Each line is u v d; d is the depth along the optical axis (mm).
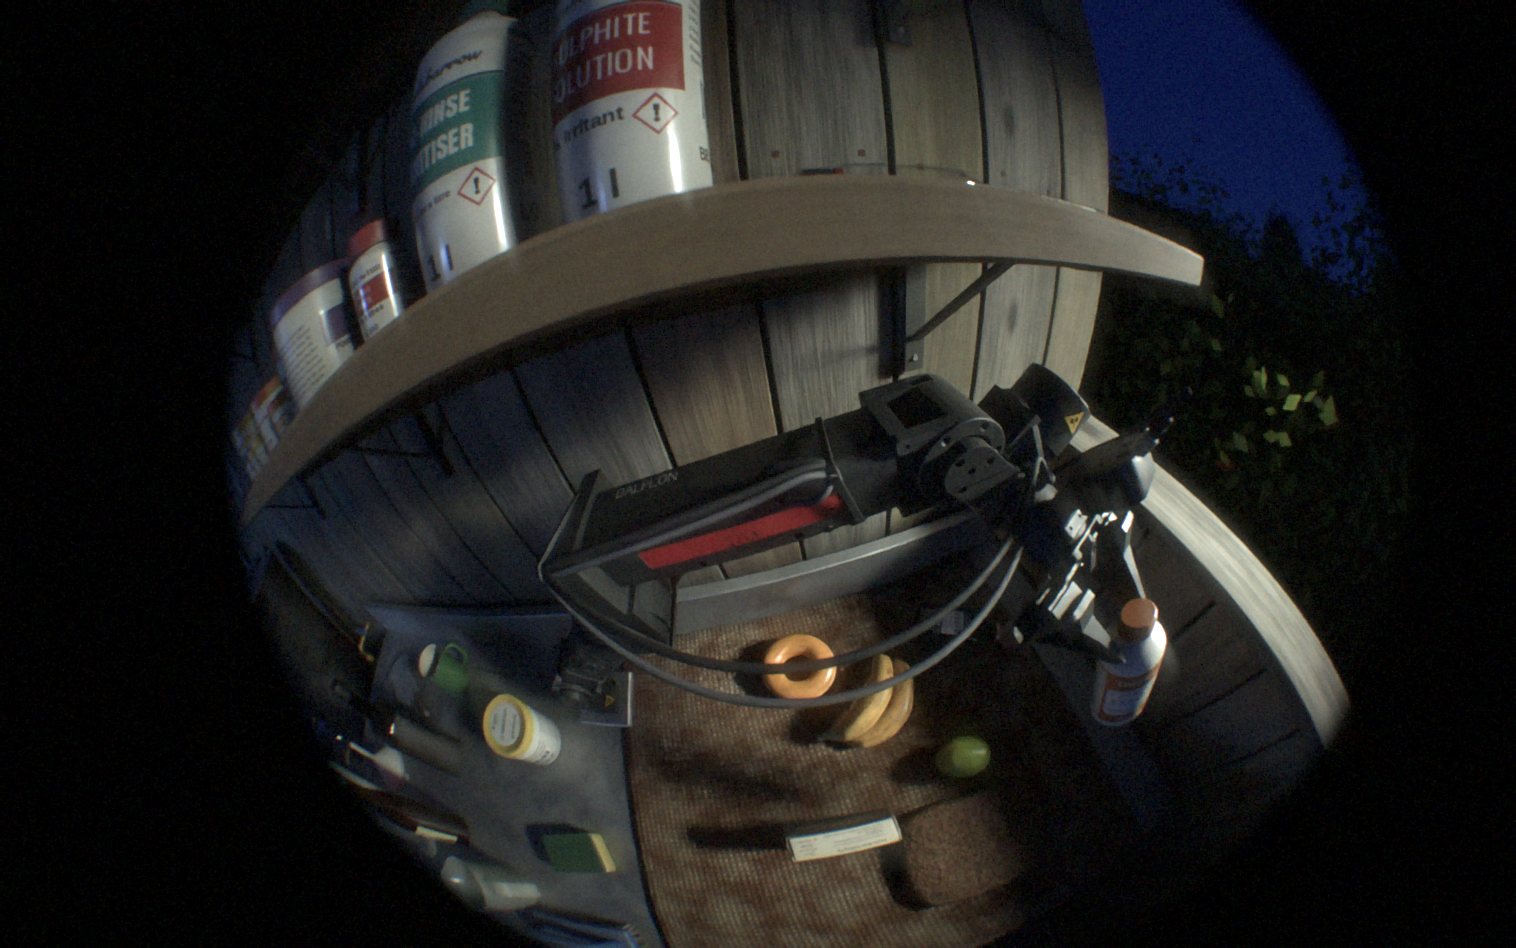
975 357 396
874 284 312
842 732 303
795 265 74
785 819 229
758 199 63
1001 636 169
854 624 475
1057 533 191
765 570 484
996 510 220
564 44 61
